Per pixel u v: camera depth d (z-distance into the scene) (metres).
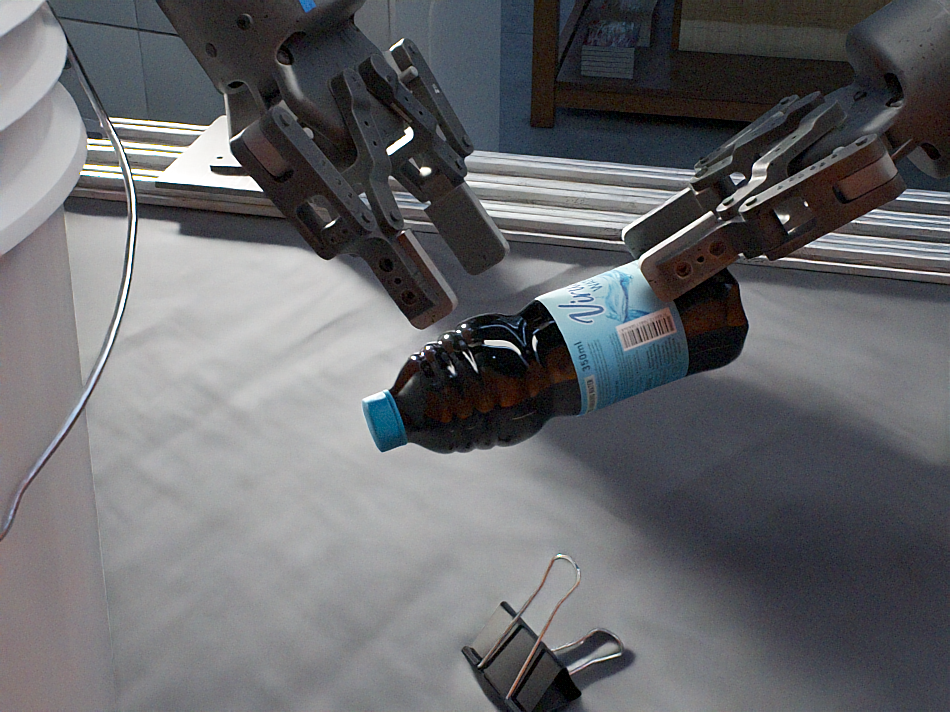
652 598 0.712
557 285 0.995
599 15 3.980
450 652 0.677
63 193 0.473
